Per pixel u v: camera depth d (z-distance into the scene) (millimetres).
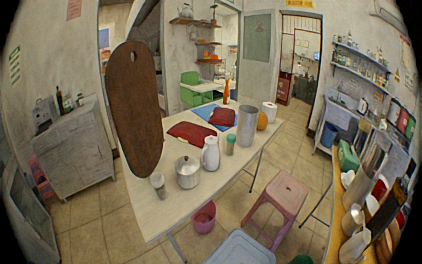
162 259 636
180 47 1718
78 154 789
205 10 1750
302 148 1716
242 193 1173
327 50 1299
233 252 409
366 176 149
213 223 851
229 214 991
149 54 356
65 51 626
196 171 378
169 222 292
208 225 768
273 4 1761
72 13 508
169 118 834
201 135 636
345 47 941
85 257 380
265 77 2339
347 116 995
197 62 1934
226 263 370
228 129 720
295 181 699
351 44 834
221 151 559
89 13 687
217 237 820
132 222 837
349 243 95
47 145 466
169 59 1668
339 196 269
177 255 682
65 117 690
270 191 666
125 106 288
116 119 260
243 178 1336
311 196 989
